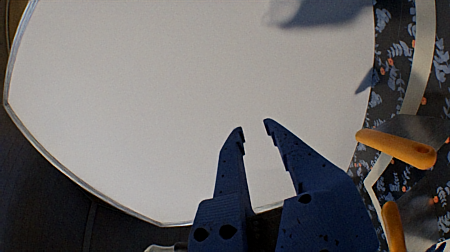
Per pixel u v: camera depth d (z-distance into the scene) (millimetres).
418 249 67
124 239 2177
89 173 395
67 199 1475
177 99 259
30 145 848
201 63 223
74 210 1592
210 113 285
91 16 142
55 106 222
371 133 181
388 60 183
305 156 73
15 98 163
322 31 196
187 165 382
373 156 325
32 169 842
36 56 138
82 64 186
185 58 215
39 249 492
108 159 350
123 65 206
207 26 188
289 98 277
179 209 590
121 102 248
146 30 179
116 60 198
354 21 179
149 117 277
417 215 106
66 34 143
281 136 90
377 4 140
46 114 228
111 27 163
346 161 473
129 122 279
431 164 63
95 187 461
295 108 294
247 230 52
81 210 1794
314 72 245
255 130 323
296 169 70
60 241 990
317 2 166
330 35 200
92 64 192
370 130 191
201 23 185
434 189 97
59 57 163
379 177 302
